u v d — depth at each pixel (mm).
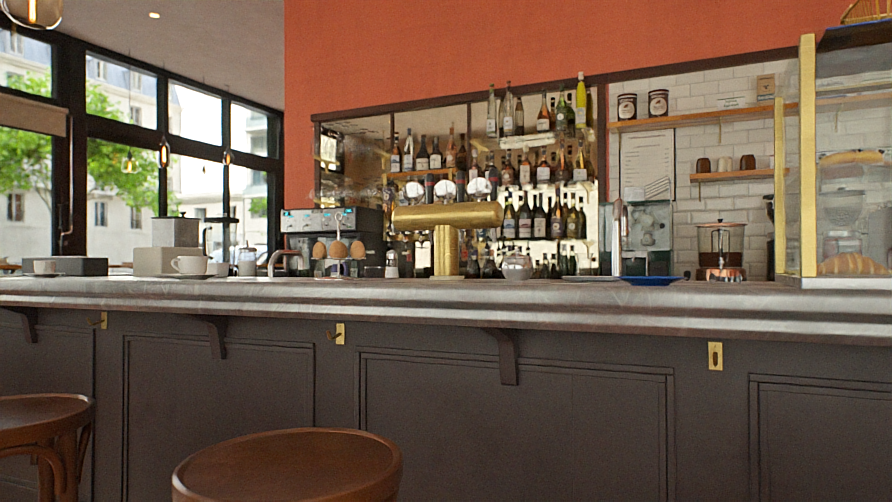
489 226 1709
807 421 1129
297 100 4551
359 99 4305
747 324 938
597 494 1296
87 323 2049
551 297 1055
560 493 1332
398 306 1213
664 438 1231
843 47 1050
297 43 4554
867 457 1089
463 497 1434
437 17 4035
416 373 1493
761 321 931
